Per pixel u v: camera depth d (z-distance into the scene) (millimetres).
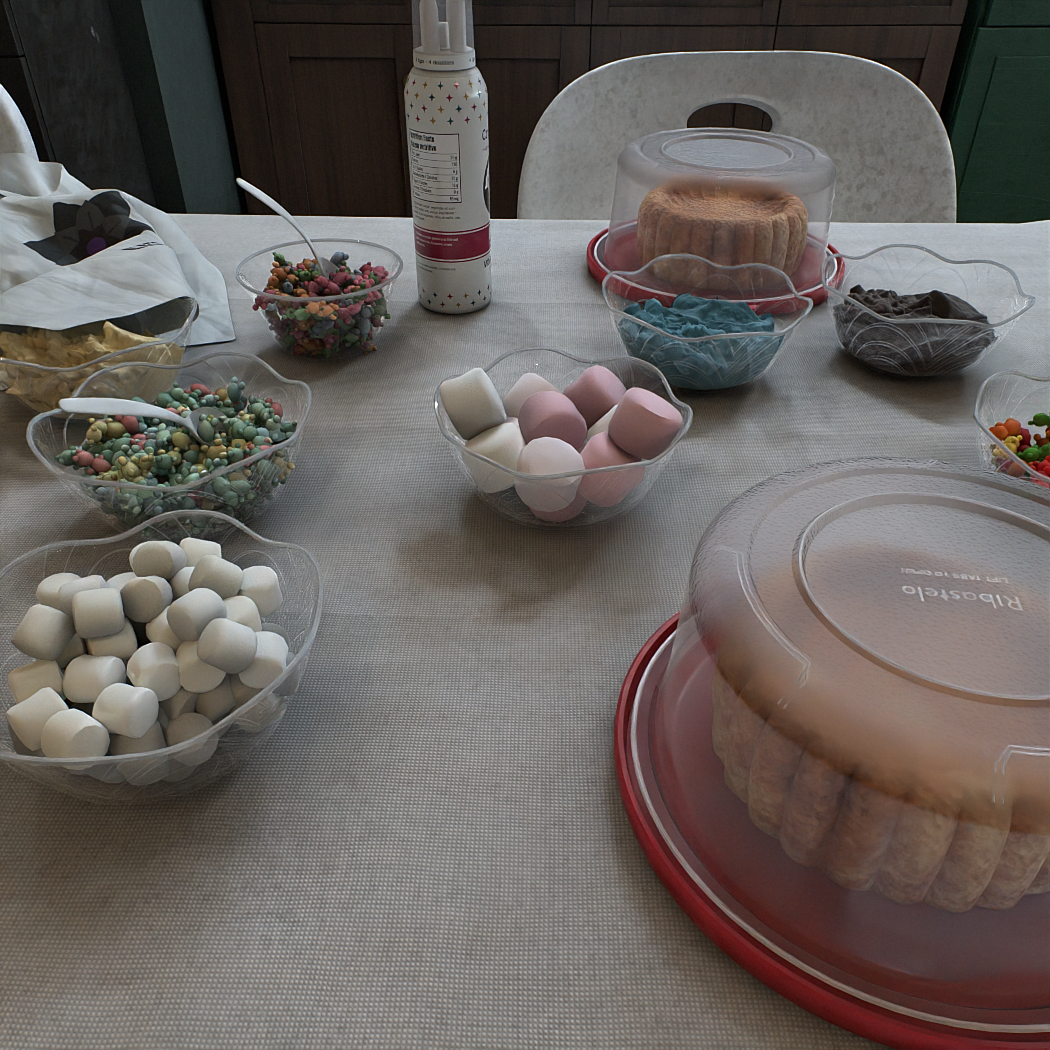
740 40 2246
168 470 421
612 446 433
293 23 2213
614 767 339
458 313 666
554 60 2269
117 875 303
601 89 945
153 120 1945
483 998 271
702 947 284
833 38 2248
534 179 938
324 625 400
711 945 285
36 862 307
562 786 332
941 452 520
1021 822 266
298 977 276
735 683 310
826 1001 259
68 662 319
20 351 504
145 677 302
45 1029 264
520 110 2333
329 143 2370
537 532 456
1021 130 2357
